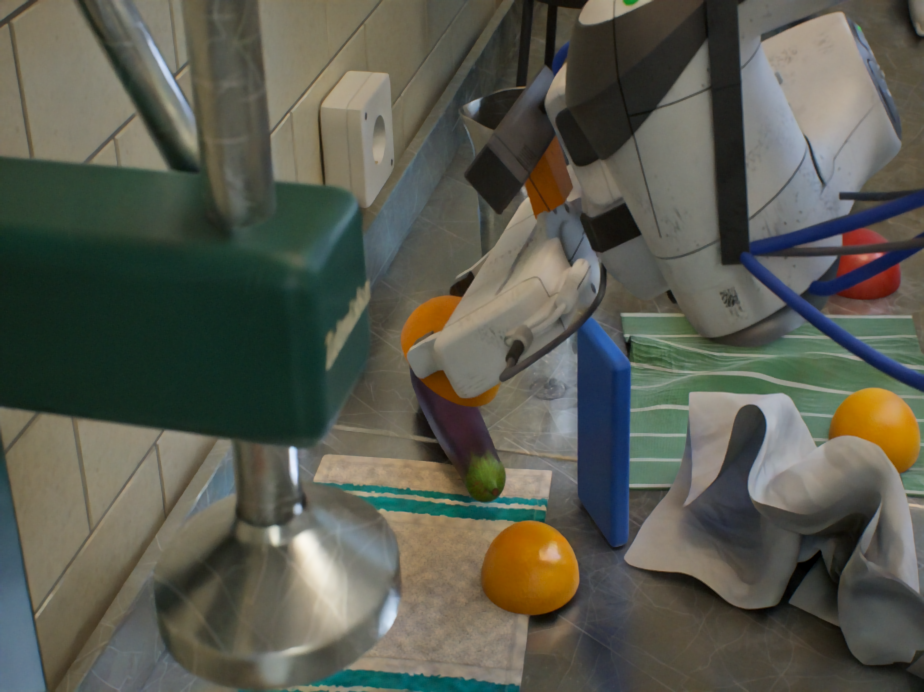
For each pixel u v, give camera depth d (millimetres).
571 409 1302
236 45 461
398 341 1406
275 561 527
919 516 1161
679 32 730
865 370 1309
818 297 786
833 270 786
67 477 976
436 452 1260
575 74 767
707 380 1301
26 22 885
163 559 554
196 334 482
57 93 925
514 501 1194
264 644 514
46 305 495
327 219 490
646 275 895
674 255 782
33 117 901
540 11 2096
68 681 964
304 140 1335
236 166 476
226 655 514
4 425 898
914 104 1784
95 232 488
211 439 1192
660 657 1050
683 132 746
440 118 1657
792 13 726
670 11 733
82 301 490
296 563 528
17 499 919
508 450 1259
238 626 518
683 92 740
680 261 782
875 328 1382
